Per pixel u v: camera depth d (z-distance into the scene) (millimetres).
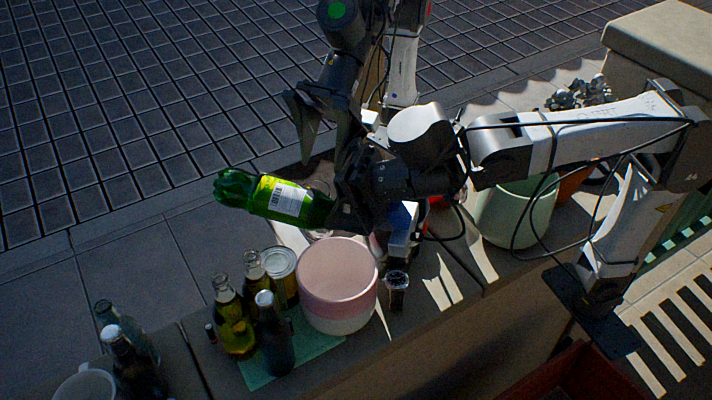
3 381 1802
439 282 979
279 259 892
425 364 1131
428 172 590
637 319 1980
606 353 866
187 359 867
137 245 2239
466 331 1142
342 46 684
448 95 3060
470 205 1124
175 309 2010
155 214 2370
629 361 1857
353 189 644
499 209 951
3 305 2022
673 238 1896
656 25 1102
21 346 1897
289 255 897
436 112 566
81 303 2029
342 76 704
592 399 1311
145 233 2288
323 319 841
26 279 2111
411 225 710
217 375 847
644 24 1106
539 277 1182
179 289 2076
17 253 2207
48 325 1959
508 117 614
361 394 1034
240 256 2196
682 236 1903
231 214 2371
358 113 701
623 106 605
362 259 909
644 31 1083
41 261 2177
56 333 1935
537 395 1336
